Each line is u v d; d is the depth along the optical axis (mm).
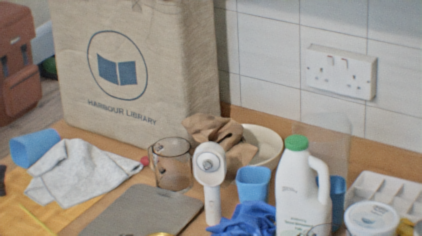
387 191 2010
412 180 2045
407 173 2050
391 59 1961
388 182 2013
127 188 2075
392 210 1767
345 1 1959
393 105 2007
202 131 2043
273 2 2055
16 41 4066
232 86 2218
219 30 2167
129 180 2101
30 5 4559
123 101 2166
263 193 1896
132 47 2077
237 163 1975
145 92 2113
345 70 2000
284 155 1764
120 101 2171
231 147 1983
